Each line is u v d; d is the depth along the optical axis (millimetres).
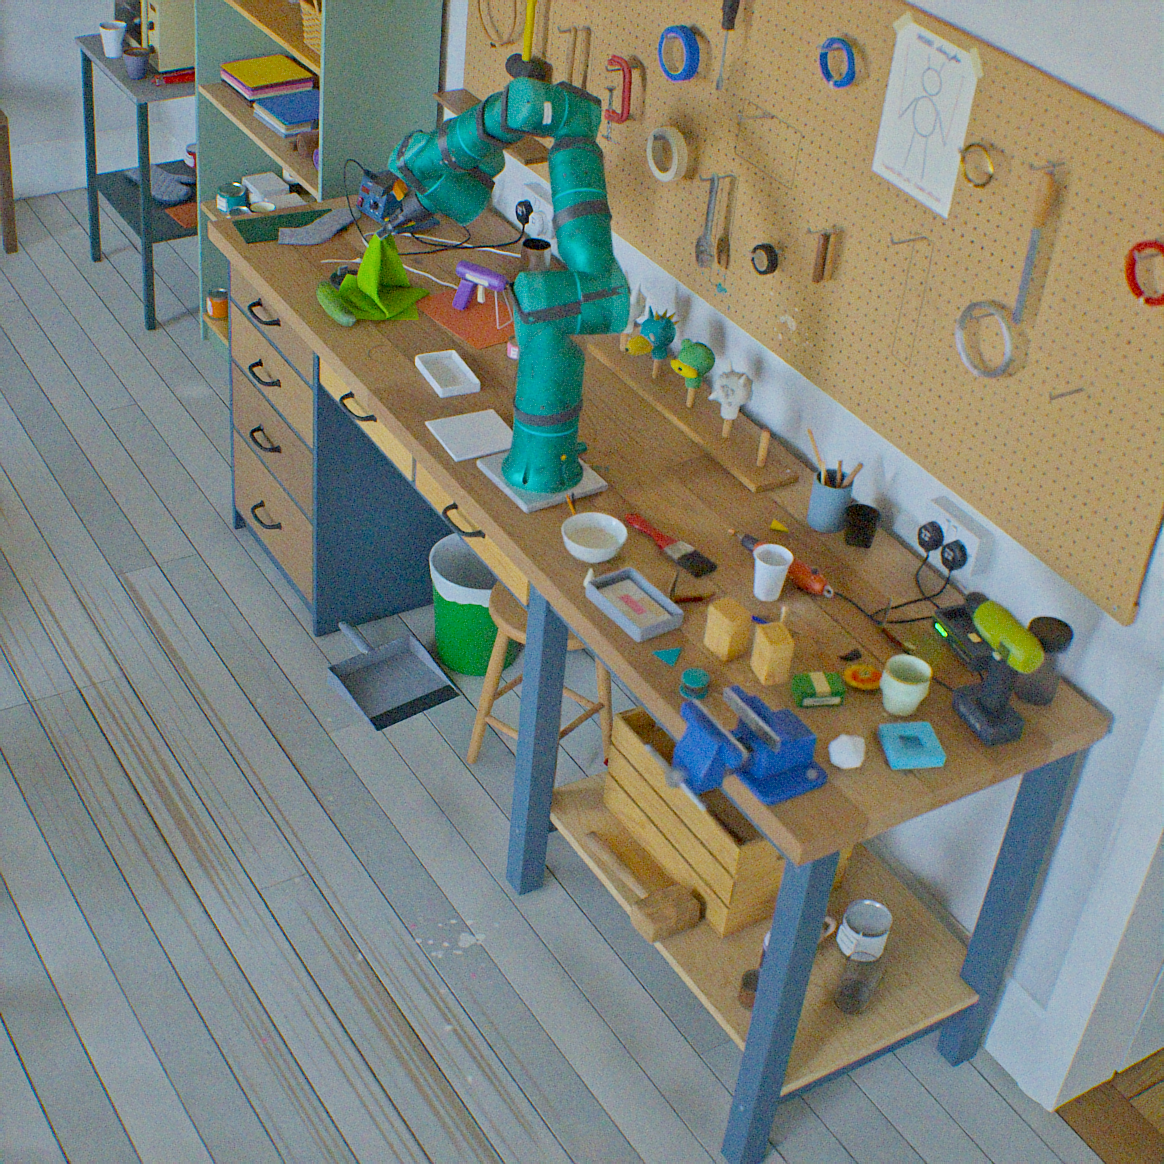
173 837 3953
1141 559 2939
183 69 5501
